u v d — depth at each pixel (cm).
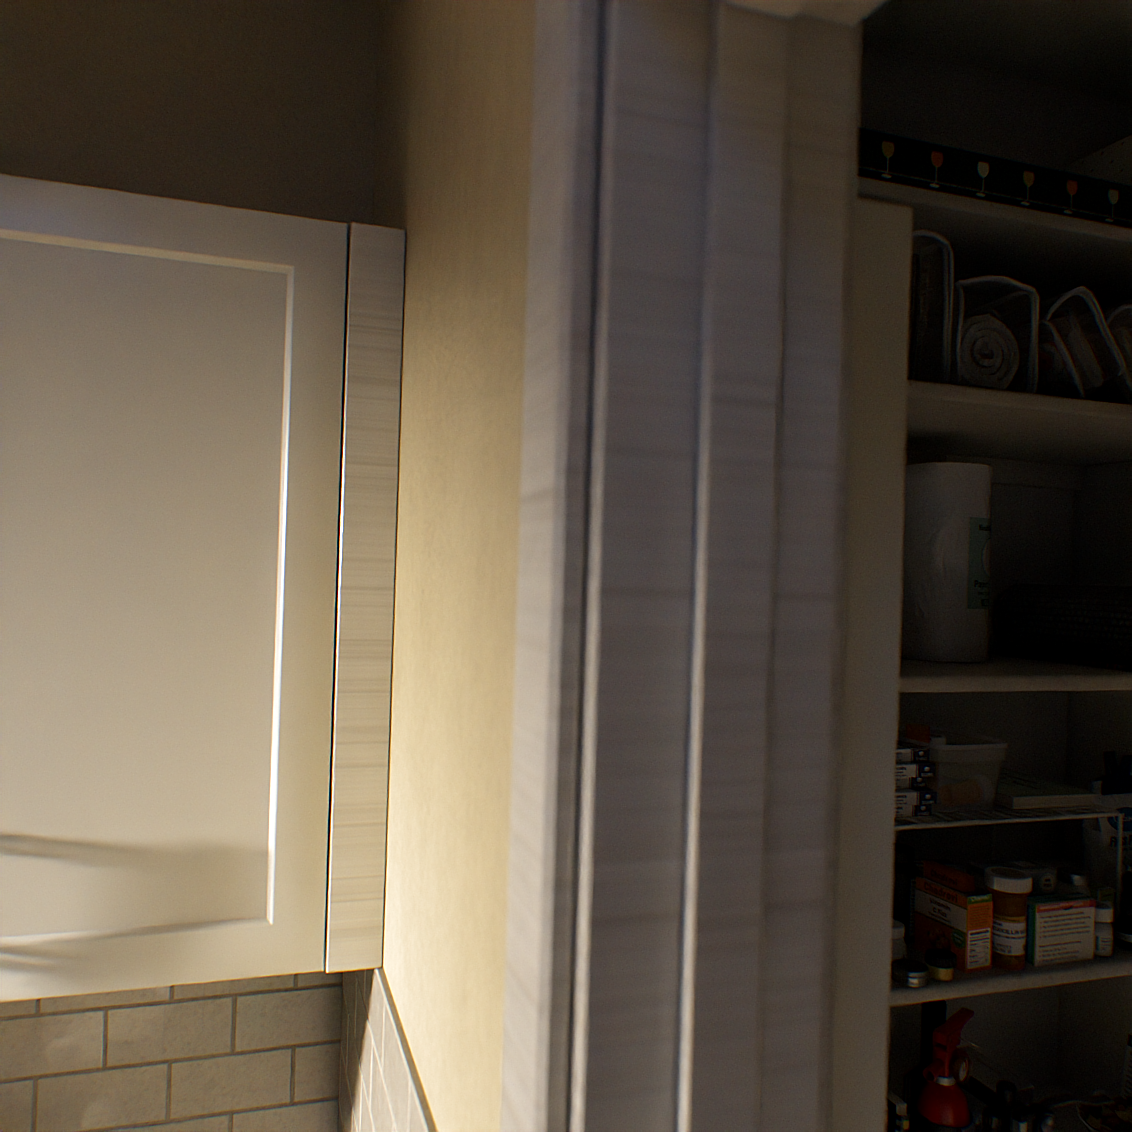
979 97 161.6
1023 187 127.8
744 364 42.2
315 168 127.3
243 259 93.5
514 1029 45.5
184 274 92.5
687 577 42.5
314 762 95.8
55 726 89.2
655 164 42.0
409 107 99.6
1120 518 158.9
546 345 44.0
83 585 89.9
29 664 88.5
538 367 45.2
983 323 119.6
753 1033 42.5
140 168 120.6
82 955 89.3
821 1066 46.2
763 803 42.6
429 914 75.1
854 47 46.6
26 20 116.5
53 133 117.4
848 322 46.5
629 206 41.6
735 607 42.1
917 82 157.6
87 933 89.9
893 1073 157.0
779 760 44.1
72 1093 117.9
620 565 41.5
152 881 91.9
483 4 66.8
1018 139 164.2
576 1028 42.0
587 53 42.2
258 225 93.9
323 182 127.6
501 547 57.2
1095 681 119.8
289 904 95.2
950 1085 126.7
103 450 90.4
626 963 41.7
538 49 46.9
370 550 97.3
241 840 94.4
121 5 119.8
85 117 118.6
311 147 127.1
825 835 44.9
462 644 66.7
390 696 98.1
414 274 92.8
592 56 42.3
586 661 42.2
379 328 97.5
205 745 93.4
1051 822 167.2
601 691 41.3
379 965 97.8
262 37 125.1
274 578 95.3
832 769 46.4
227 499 93.9
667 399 42.2
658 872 42.2
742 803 42.2
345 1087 120.3
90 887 90.2
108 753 90.6
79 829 89.9
